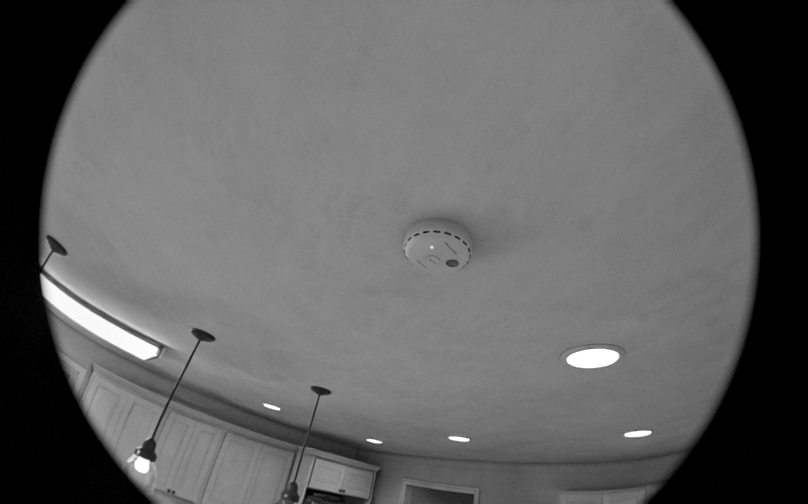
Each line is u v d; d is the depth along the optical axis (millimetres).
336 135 463
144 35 376
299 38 363
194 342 1531
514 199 495
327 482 3202
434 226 542
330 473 3265
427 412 1716
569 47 320
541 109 380
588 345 815
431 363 1107
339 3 328
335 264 727
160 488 2270
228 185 586
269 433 3538
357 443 3756
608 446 1881
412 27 336
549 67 341
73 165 621
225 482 2729
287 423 3515
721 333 681
